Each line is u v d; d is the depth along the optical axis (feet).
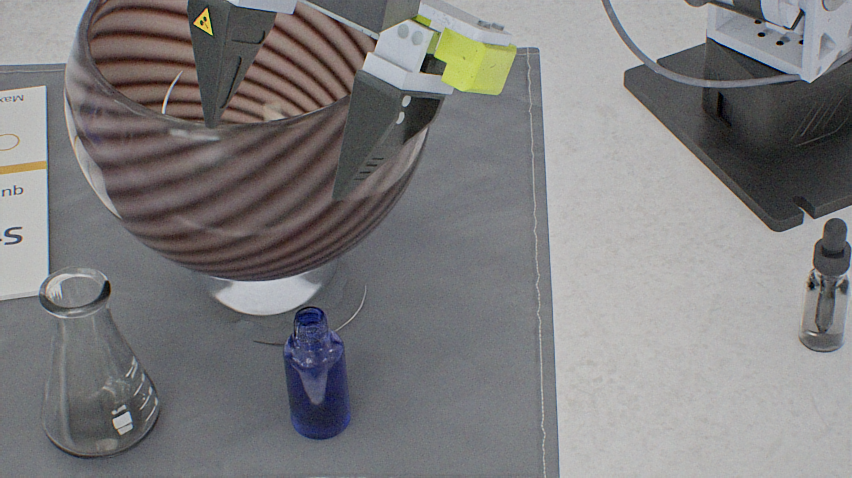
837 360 3.490
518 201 3.875
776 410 3.402
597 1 4.419
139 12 3.553
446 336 3.582
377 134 2.673
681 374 3.481
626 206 3.851
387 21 2.489
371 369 3.524
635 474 3.301
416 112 2.724
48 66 4.315
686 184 3.896
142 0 3.538
